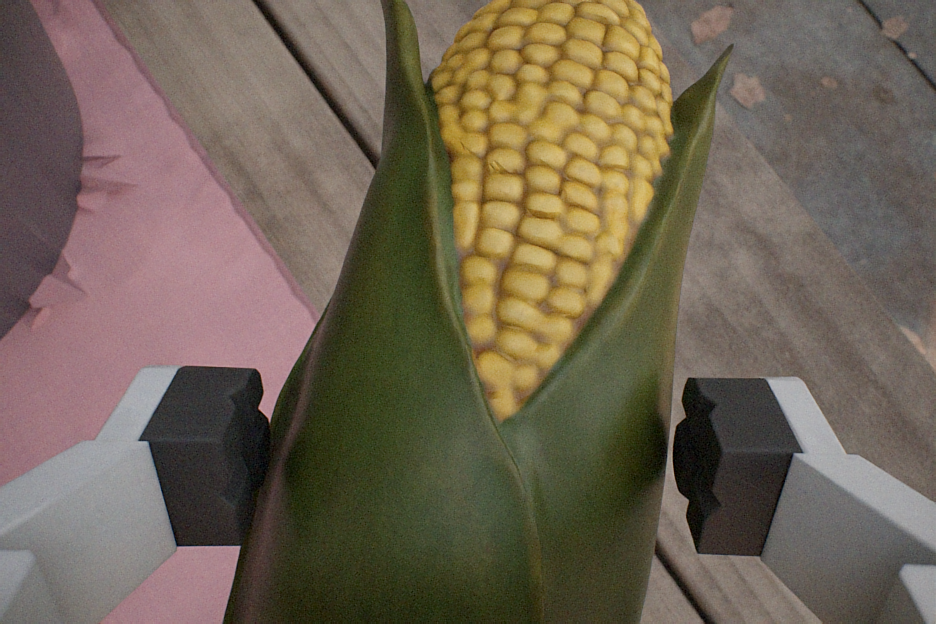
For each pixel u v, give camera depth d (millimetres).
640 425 100
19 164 234
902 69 1368
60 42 301
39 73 244
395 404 93
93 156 292
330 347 103
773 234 331
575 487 93
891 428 316
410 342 94
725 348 314
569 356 94
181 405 94
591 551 94
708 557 292
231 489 96
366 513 91
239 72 314
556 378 93
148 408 93
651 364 101
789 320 322
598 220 99
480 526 87
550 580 90
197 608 261
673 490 296
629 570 100
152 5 316
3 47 214
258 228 298
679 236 108
